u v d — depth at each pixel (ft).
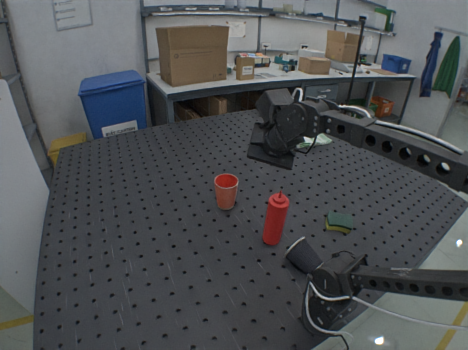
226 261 2.188
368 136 1.136
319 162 3.603
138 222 2.553
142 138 4.155
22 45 4.761
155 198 2.884
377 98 11.142
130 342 1.527
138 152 3.762
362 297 1.826
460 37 7.166
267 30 7.692
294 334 1.614
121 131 5.684
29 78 5.279
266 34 7.763
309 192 3.018
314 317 1.670
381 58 11.080
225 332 1.641
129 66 6.526
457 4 6.723
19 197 2.777
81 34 5.409
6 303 3.560
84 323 1.597
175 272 2.073
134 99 5.389
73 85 6.014
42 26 4.789
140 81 5.267
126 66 6.484
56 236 2.303
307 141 4.078
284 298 1.873
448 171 0.812
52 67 5.467
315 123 1.253
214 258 2.213
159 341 1.557
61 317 1.603
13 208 2.705
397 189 3.069
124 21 5.766
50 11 4.695
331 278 1.398
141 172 3.318
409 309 3.728
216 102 5.831
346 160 3.673
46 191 3.209
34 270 3.136
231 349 1.532
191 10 5.624
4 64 4.738
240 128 4.507
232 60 7.939
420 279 0.937
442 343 3.046
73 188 2.987
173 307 1.796
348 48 7.538
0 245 2.552
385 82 11.347
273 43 8.077
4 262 2.621
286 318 1.726
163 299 1.849
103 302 1.772
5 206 2.583
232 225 2.560
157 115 7.787
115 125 5.520
